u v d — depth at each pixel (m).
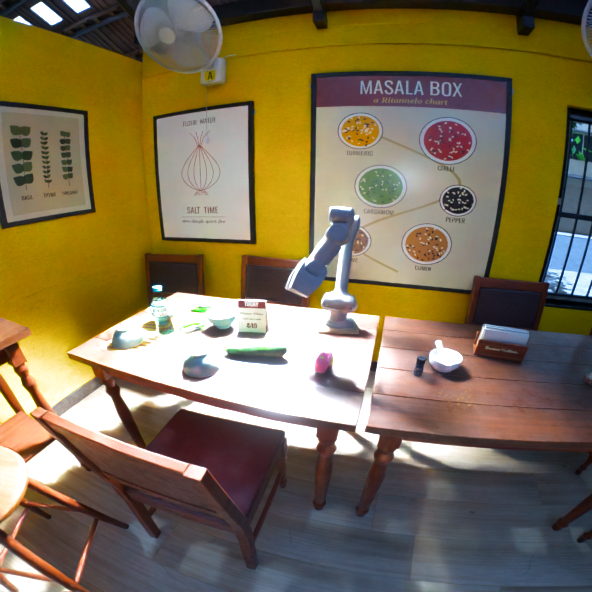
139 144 1.772
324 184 1.596
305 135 1.527
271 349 0.937
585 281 4.095
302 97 1.439
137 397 1.679
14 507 0.442
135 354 0.946
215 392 0.785
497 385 0.786
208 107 1.565
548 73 1.033
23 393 1.221
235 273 2.002
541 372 0.825
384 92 1.307
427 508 0.993
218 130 1.615
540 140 1.197
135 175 1.814
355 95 1.351
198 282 1.898
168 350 0.981
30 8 1.053
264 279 1.826
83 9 1.156
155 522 0.909
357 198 1.580
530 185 1.307
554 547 0.700
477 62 1.122
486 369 0.868
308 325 1.189
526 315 1.446
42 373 1.340
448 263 1.582
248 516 0.665
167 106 1.643
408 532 0.892
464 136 1.294
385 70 1.269
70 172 1.339
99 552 0.731
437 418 0.678
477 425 0.640
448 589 0.636
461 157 1.343
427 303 1.728
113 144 1.575
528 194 1.329
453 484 1.099
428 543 0.832
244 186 1.720
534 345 0.990
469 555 0.753
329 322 1.159
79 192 1.426
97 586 0.600
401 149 1.411
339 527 0.937
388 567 0.752
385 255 1.665
